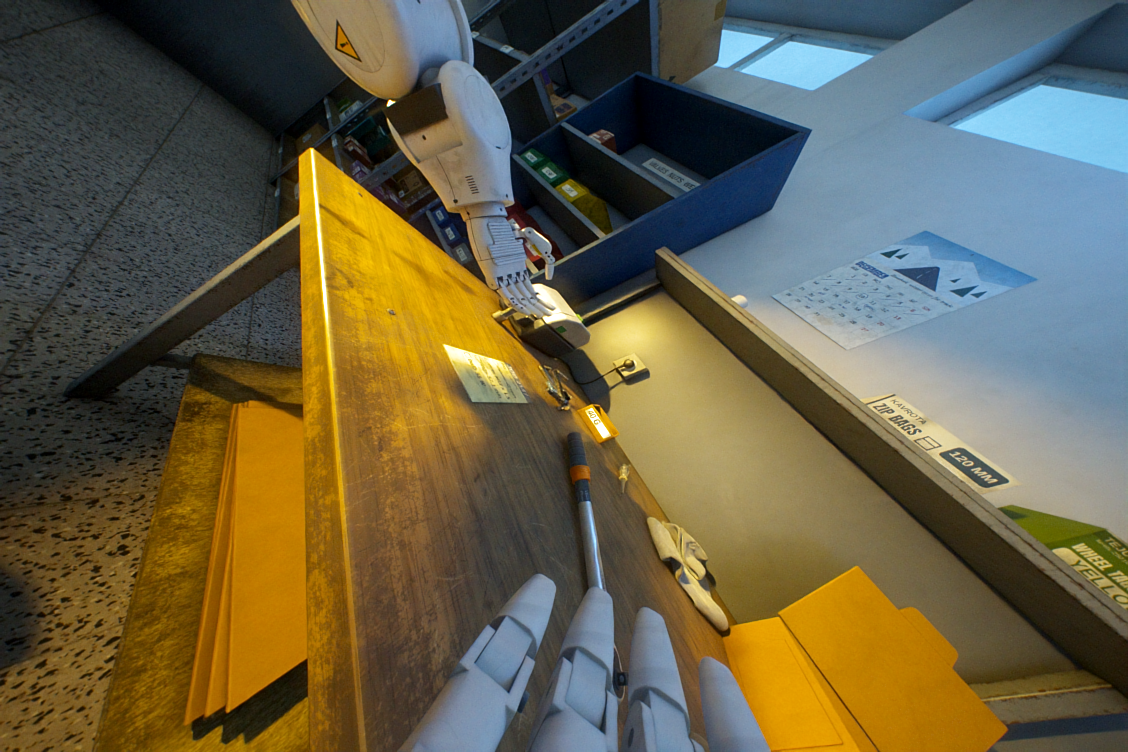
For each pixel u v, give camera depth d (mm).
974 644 472
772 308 775
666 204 705
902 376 626
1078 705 398
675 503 696
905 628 428
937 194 728
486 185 254
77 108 884
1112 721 407
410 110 214
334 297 202
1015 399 552
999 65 795
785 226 844
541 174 952
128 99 1067
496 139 238
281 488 488
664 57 1014
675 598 374
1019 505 505
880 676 398
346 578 107
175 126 1176
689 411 759
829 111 928
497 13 1203
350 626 99
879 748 360
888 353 649
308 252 231
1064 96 834
